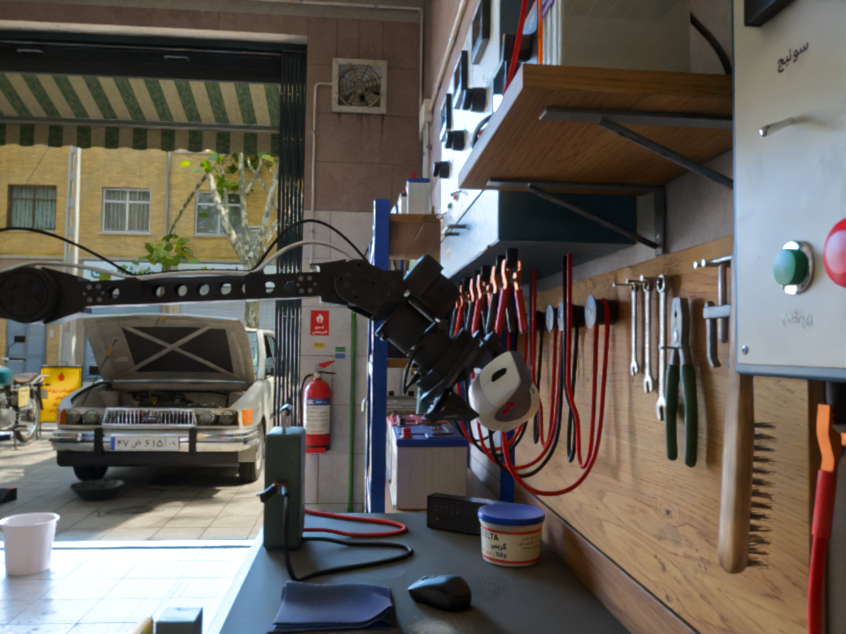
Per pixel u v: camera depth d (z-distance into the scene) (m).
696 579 0.697
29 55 4.192
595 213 0.898
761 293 0.452
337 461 3.949
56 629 2.810
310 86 4.031
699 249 0.704
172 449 5.184
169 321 5.639
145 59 4.259
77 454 5.207
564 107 0.560
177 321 5.640
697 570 0.696
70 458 5.206
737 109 0.484
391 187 4.050
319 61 4.042
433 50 3.543
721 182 0.580
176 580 3.428
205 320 5.648
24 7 3.893
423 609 0.934
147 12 3.958
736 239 0.486
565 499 1.139
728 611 0.636
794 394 0.546
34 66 4.192
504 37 0.690
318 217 4.000
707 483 0.679
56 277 0.813
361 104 4.357
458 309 1.420
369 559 1.151
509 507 1.204
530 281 1.212
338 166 4.025
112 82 5.406
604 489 0.961
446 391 0.892
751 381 0.552
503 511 1.173
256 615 0.904
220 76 4.299
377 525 1.372
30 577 3.428
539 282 1.388
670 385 0.730
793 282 0.408
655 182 0.806
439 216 1.392
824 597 0.523
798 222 0.415
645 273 0.837
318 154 4.017
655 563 0.793
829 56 0.388
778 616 0.560
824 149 0.392
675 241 0.793
